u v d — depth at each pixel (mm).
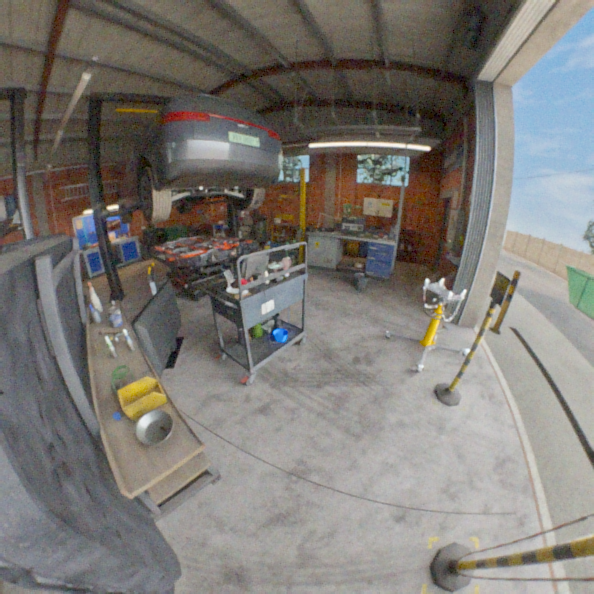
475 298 2376
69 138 2896
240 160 2111
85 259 4337
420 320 2806
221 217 8050
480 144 1599
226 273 1520
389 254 3989
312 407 1572
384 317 2897
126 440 460
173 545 546
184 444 500
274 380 1841
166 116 1414
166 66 2302
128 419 532
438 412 1411
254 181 2698
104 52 1175
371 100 4120
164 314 1889
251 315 1555
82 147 3469
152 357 1556
